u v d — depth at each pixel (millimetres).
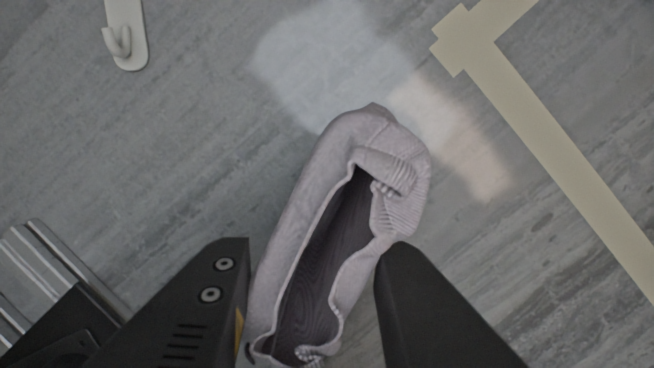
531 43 298
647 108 303
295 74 305
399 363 112
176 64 305
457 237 321
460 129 308
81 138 315
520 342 334
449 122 308
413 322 117
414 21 297
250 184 318
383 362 339
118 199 322
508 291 327
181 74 306
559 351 334
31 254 299
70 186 321
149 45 304
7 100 312
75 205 324
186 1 298
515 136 308
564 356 335
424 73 303
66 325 301
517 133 308
